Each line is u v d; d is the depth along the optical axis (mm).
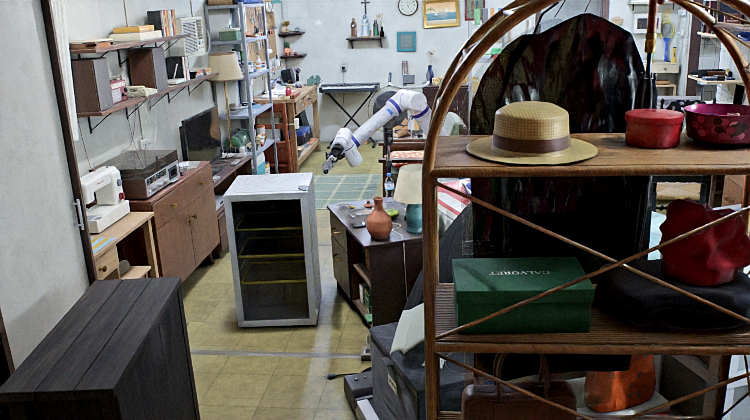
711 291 1484
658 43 8521
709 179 6350
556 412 1649
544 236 1782
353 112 9230
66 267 2902
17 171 2570
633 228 1741
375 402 3101
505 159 1434
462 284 1551
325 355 3770
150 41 4462
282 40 8974
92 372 2023
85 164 4138
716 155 1406
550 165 1384
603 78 1701
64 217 2890
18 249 2573
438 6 8672
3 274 2482
